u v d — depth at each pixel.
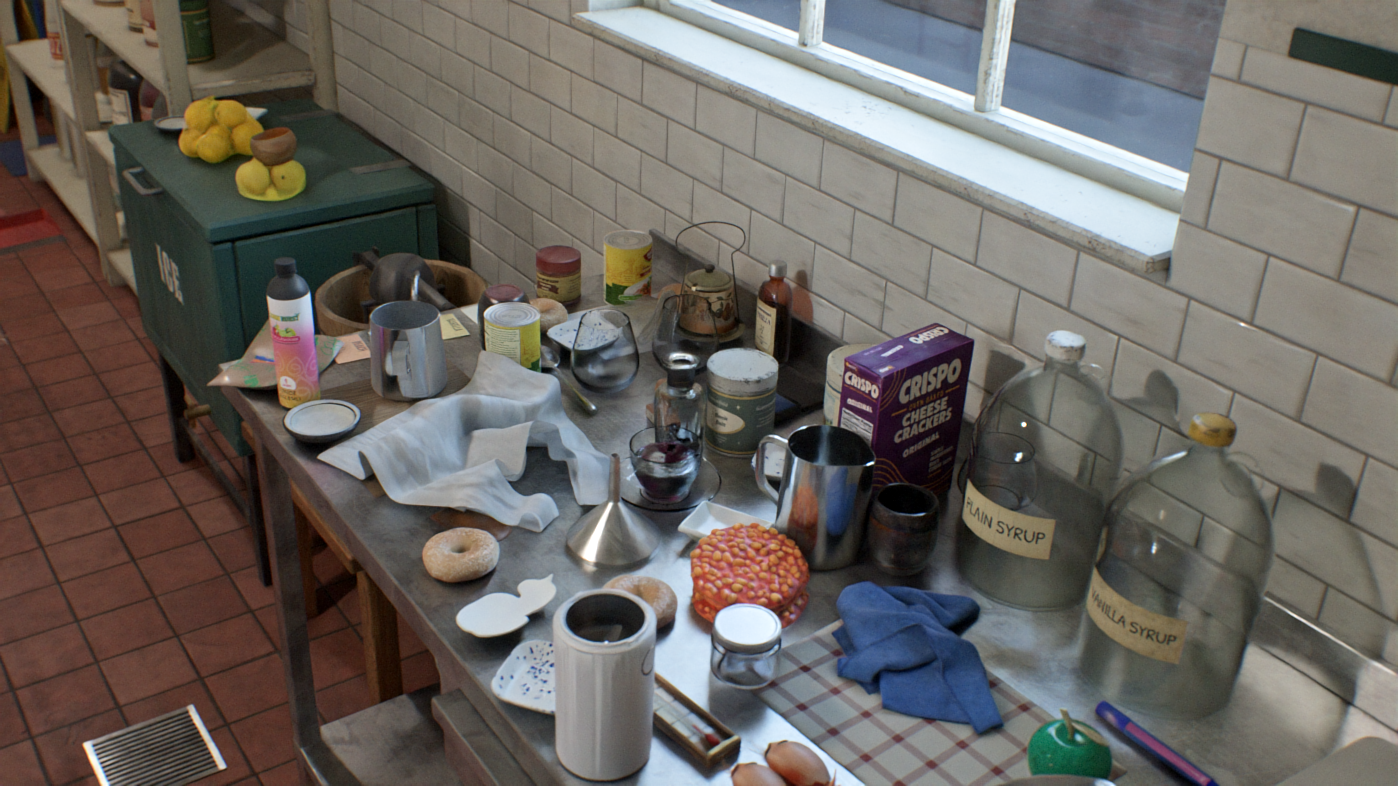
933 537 1.550
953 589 1.557
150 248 3.007
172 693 2.688
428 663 2.791
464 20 2.724
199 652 2.796
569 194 2.545
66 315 4.123
